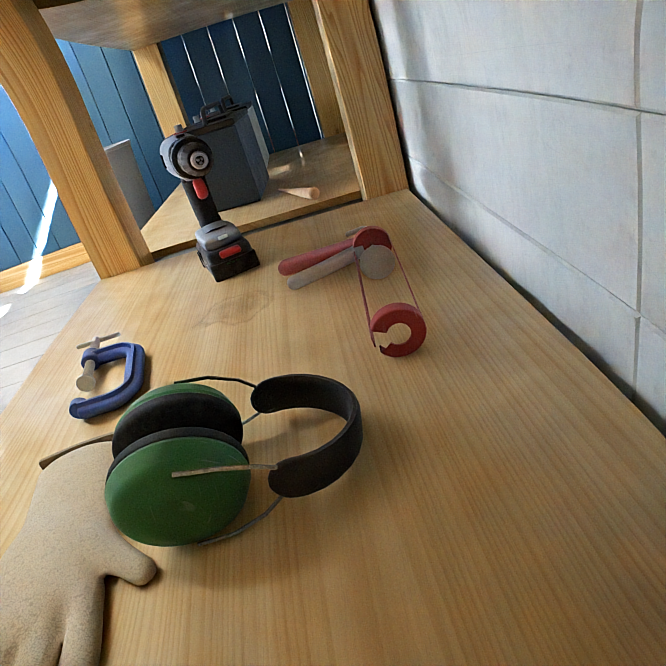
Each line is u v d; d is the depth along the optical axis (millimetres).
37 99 803
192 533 316
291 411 445
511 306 504
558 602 245
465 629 246
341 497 346
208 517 315
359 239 666
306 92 1880
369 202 957
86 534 348
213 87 1821
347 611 272
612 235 338
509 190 499
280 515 345
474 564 278
